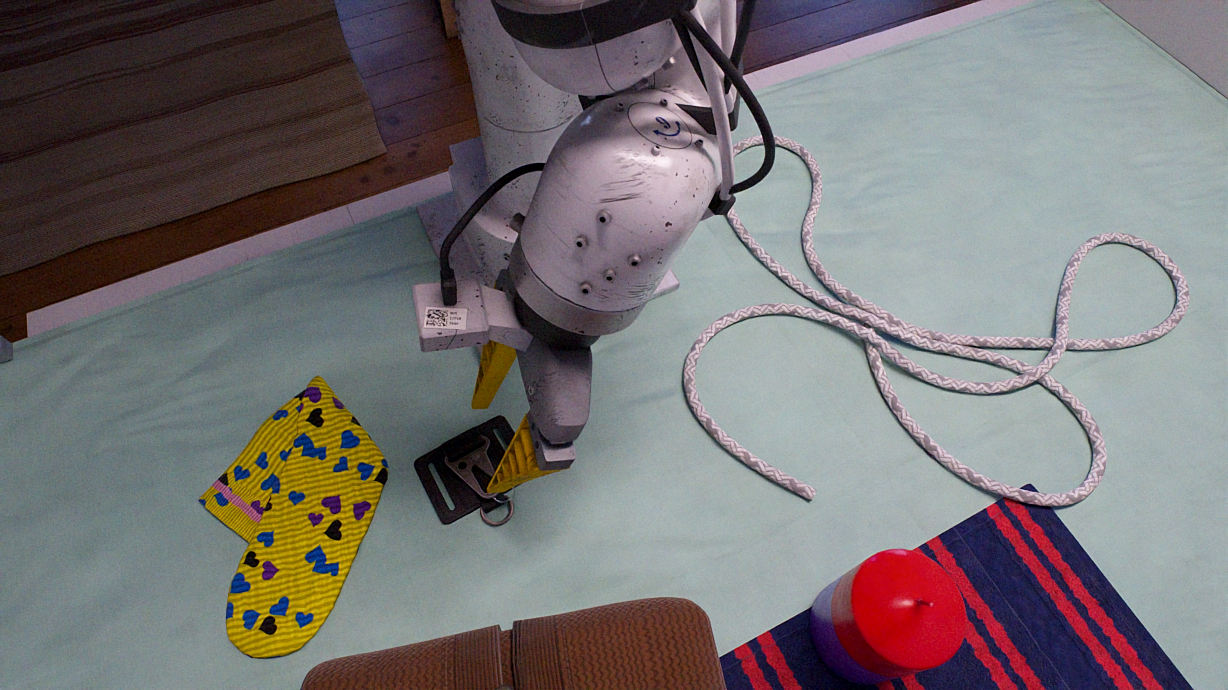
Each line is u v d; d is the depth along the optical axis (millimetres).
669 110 321
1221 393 597
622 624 445
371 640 487
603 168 297
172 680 471
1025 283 654
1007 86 799
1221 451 569
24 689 465
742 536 529
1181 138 761
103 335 611
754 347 614
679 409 583
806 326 626
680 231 311
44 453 554
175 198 1738
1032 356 613
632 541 526
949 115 772
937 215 696
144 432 565
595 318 352
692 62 279
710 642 447
